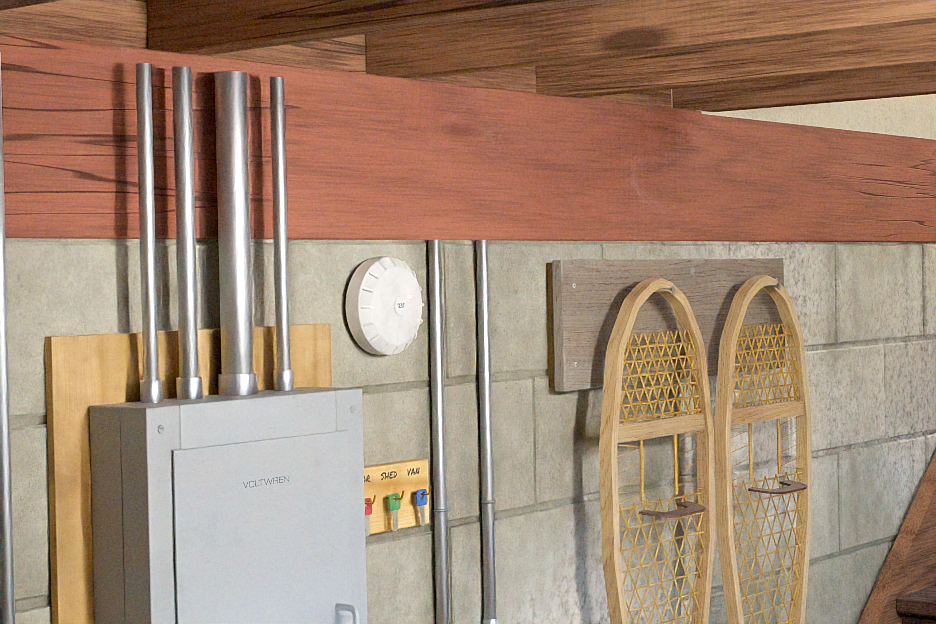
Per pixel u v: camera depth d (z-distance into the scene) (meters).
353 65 2.553
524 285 2.767
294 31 2.101
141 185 2.110
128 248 2.151
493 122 2.706
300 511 2.211
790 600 3.419
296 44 2.462
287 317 2.289
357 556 2.299
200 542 2.081
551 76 2.872
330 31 2.068
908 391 3.832
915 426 3.857
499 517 2.726
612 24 2.317
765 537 3.350
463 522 2.658
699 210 3.167
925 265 3.899
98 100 2.114
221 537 2.107
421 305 2.505
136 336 2.142
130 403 2.105
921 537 3.760
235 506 2.125
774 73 2.632
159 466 2.040
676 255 3.112
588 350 2.831
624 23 2.306
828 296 3.548
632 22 2.298
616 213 2.963
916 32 2.497
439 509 2.575
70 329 2.081
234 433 2.131
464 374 2.649
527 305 2.772
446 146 2.618
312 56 2.487
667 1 2.266
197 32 2.198
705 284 3.108
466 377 2.665
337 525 2.263
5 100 2.011
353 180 2.461
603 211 2.934
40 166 2.048
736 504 3.080
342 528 2.270
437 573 2.580
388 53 2.545
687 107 3.191
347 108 2.452
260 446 2.158
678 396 3.113
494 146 2.708
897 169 3.791
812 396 3.492
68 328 2.079
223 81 2.208
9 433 1.989
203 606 2.084
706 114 3.188
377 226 2.499
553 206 2.825
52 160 2.061
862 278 3.663
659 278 2.876
